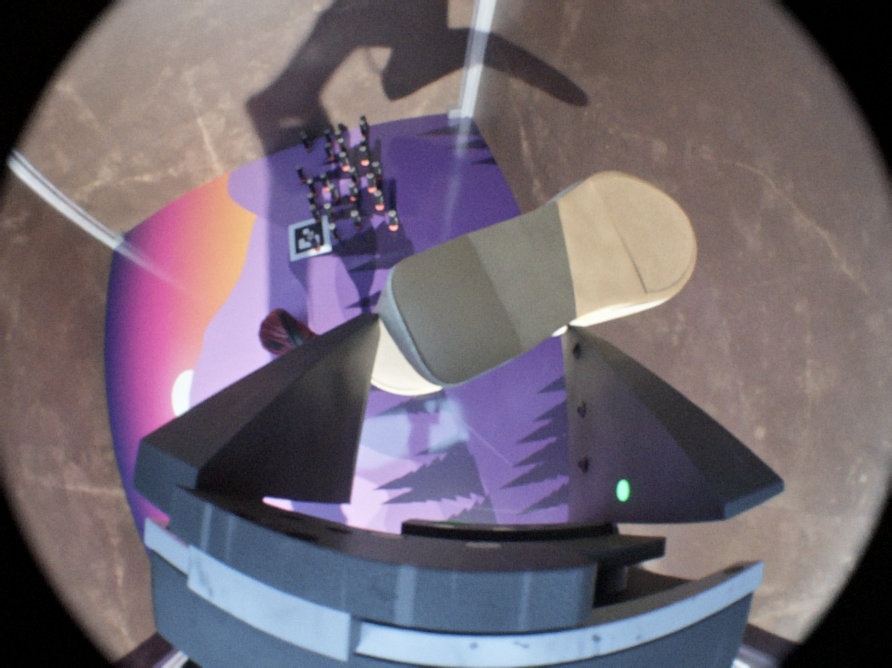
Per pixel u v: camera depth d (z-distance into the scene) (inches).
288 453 2.27
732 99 4.54
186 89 11.63
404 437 18.95
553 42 10.96
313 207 19.78
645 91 7.92
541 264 4.70
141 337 18.23
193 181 20.68
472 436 19.31
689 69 5.39
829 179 2.40
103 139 9.29
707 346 9.56
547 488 18.86
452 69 20.08
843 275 2.88
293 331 14.32
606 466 2.70
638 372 2.80
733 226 6.93
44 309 8.74
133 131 11.26
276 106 18.08
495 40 15.60
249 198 21.77
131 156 13.16
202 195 21.58
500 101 19.32
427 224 22.26
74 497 7.82
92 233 15.34
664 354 12.35
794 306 5.10
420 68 19.30
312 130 22.38
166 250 20.12
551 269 4.74
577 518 3.14
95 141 8.68
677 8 3.79
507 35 14.07
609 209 5.22
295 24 11.48
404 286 4.00
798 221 4.17
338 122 22.65
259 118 18.40
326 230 21.55
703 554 9.25
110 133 9.46
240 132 18.74
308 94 18.35
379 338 4.95
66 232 11.11
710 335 9.30
